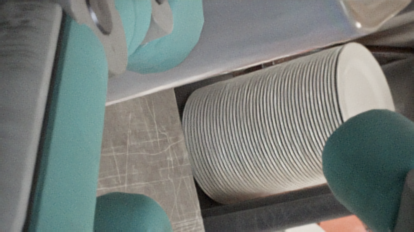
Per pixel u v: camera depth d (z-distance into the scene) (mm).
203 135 1765
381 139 215
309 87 1669
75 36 130
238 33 309
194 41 207
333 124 1629
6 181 102
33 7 129
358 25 295
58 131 114
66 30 129
